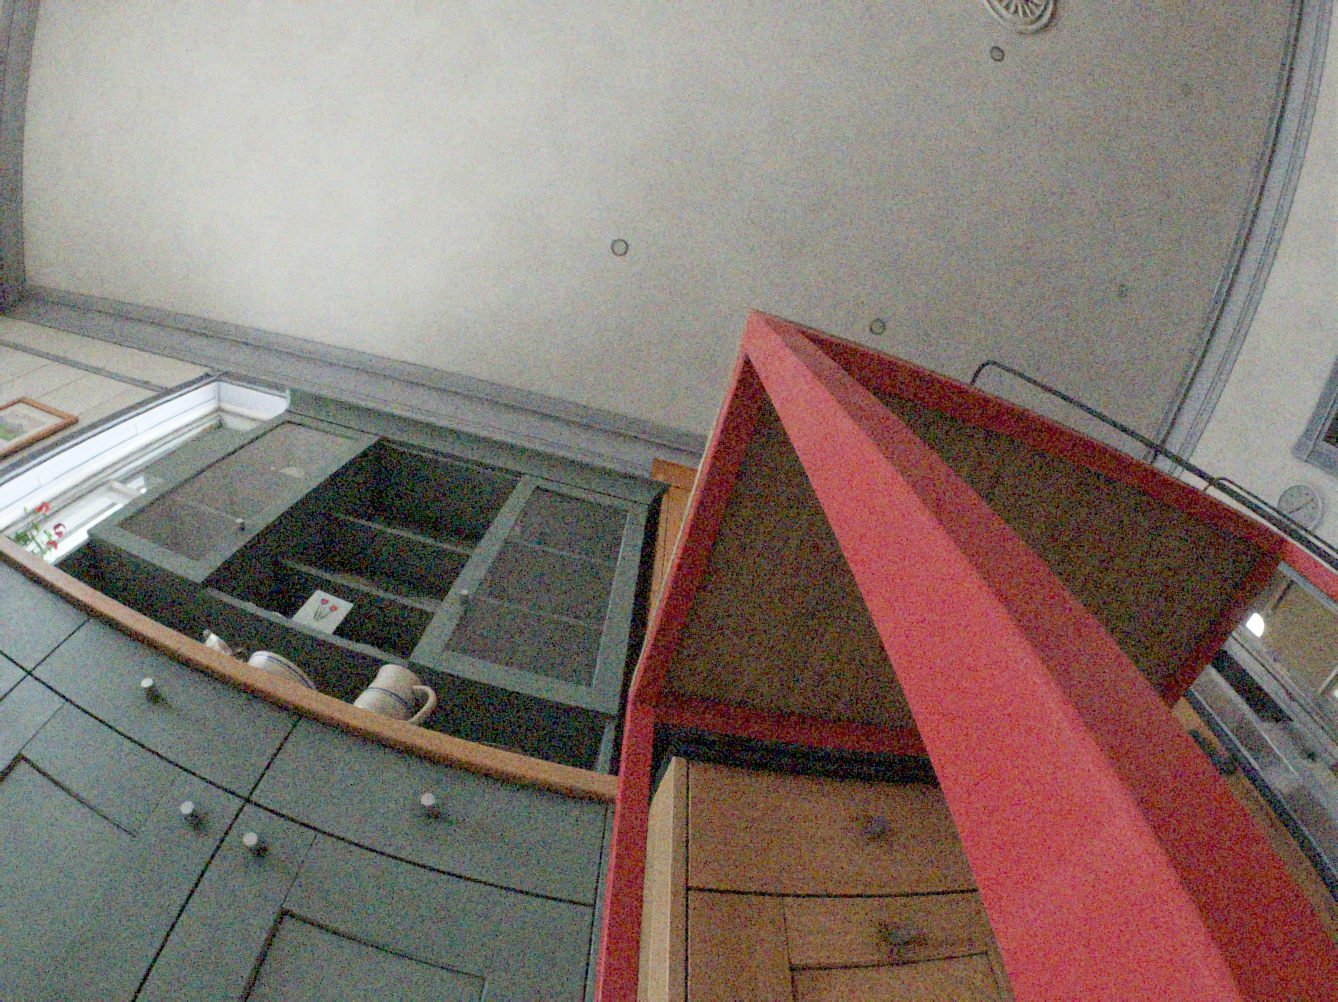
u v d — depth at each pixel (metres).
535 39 1.987
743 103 2.146
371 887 0.472
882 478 0.130
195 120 1.977
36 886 0.253
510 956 0.459
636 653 1.441
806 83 2.090
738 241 2.452
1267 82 1.695
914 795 0.659
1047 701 0.060
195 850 0.404
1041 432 0.432
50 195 1.994
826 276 2.519
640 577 2.016
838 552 0.523
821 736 0.612
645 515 1.792
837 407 0.176
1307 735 0.808
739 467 0.453
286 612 1.296
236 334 2.583
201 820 0.438
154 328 2.520
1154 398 2.732
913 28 1.923
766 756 0.656
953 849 0.582
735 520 0.507
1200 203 2.149
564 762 1.107
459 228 2.404
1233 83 1.760
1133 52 1.811
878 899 0.504
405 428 1.803
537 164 2.275
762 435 0.469
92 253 2.245
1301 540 0.146
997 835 0.060
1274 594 3.519
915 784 0.678
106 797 0.387
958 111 2.101
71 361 1.965
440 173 2.272
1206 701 0.976
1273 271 2.066
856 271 2.502
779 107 2.150
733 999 0.378
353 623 1.304
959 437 0.466
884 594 0.115
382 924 0.439
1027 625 0.074
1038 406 2.793
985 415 0.427
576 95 2.125
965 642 0.082
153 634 0.597
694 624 0.565
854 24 1.938
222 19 1.719
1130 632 0.587
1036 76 1.967
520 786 0.670
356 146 2.173
